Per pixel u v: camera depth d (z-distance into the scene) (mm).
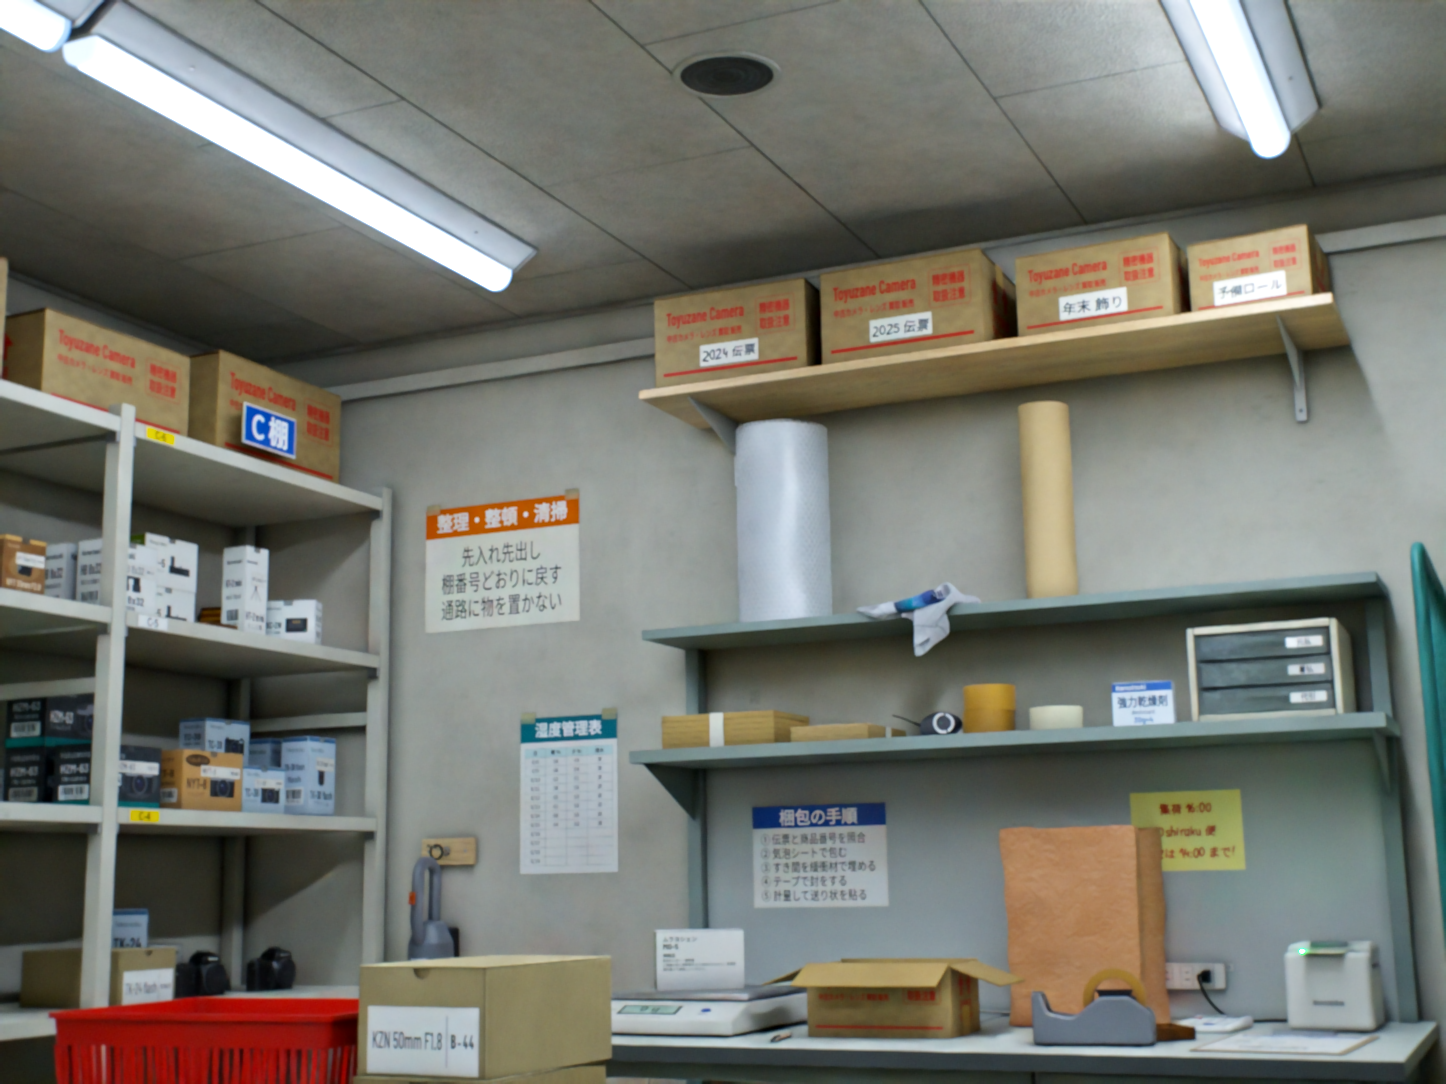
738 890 3855
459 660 4266
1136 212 3720
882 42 2945
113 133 3244
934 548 3821
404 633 4344
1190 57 2996
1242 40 2803
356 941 4257
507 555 4257
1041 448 3572
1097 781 3576
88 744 3576
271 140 3156
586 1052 1954
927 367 3633
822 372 3664
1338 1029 3065
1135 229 3752
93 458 3791
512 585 4238
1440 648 3238
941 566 3808
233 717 4451
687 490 4088
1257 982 3391
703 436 4094
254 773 4017
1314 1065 2648
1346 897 3351
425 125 3234
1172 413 3657
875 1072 2970
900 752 3529
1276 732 3199
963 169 3478
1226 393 3618
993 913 3619
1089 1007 2906
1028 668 3694
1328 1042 2858
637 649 4075
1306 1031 2985
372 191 3421
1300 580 3267
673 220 3718
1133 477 3669
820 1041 3085
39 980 3574
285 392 4162
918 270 3629
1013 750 3530
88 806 3405
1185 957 3452
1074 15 2865
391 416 4465
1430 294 3486
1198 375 3648
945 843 3684
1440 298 3477
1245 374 3609
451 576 4313
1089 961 3253
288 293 4129
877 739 3487
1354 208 3573
